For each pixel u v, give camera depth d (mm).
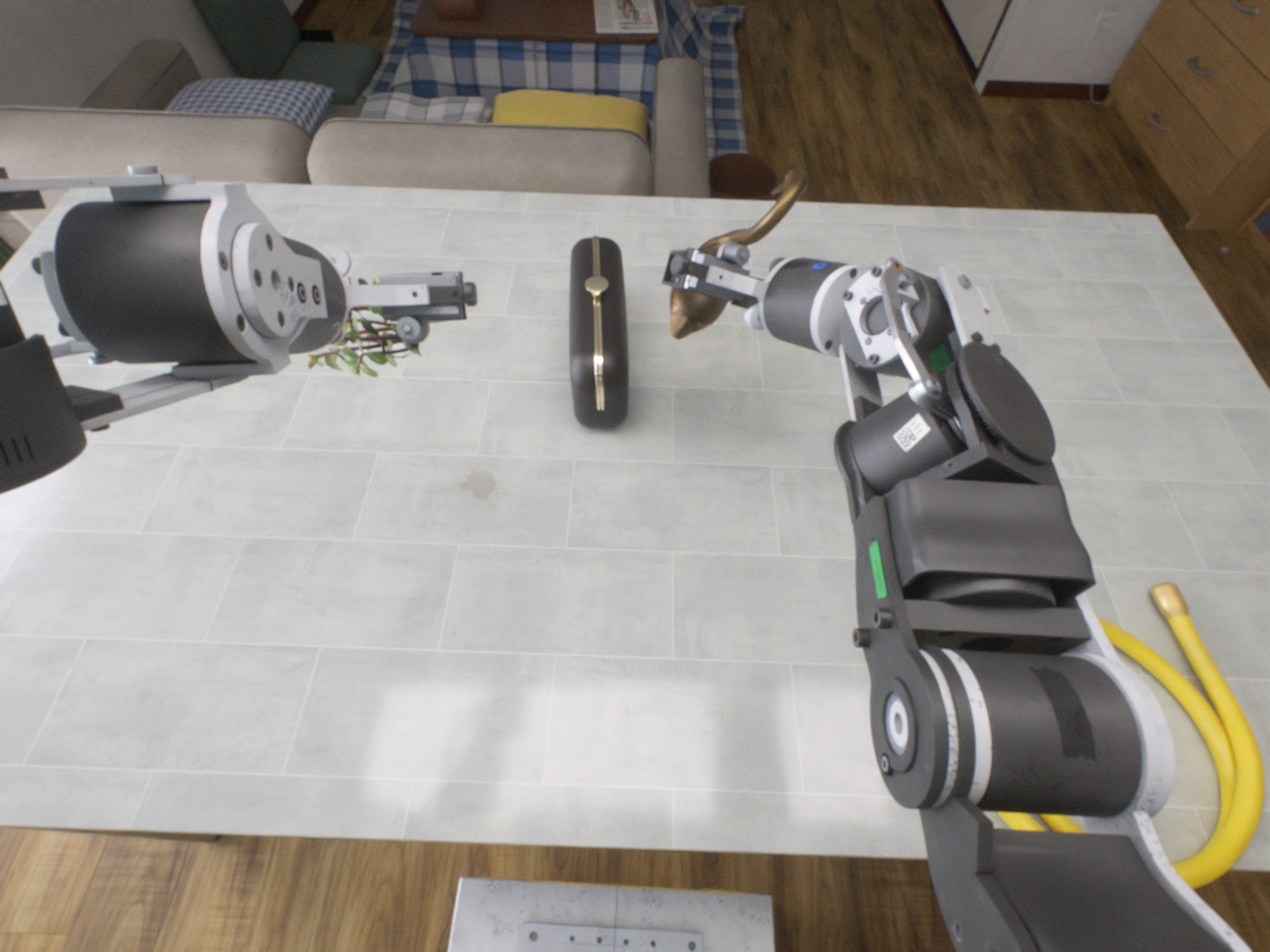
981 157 2383
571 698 521
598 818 475
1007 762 216
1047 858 210
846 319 368
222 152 1099
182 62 1673
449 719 510
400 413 673
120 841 1162
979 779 217
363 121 1142
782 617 561
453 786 485
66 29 1694
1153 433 677
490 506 615
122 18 1872
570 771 492
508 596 567
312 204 857
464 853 1162
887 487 313
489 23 2058
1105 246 842
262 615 553
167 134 1106
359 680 525
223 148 1099
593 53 2069
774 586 576
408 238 824
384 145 1102
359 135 1111
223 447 646
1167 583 563
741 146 2335
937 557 247
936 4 3057
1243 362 735
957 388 281
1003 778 217
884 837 472
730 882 1146
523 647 542
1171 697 530
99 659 530
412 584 571
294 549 587
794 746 504
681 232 840
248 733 502
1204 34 2110
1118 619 566
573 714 514
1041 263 821
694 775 492
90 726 502
